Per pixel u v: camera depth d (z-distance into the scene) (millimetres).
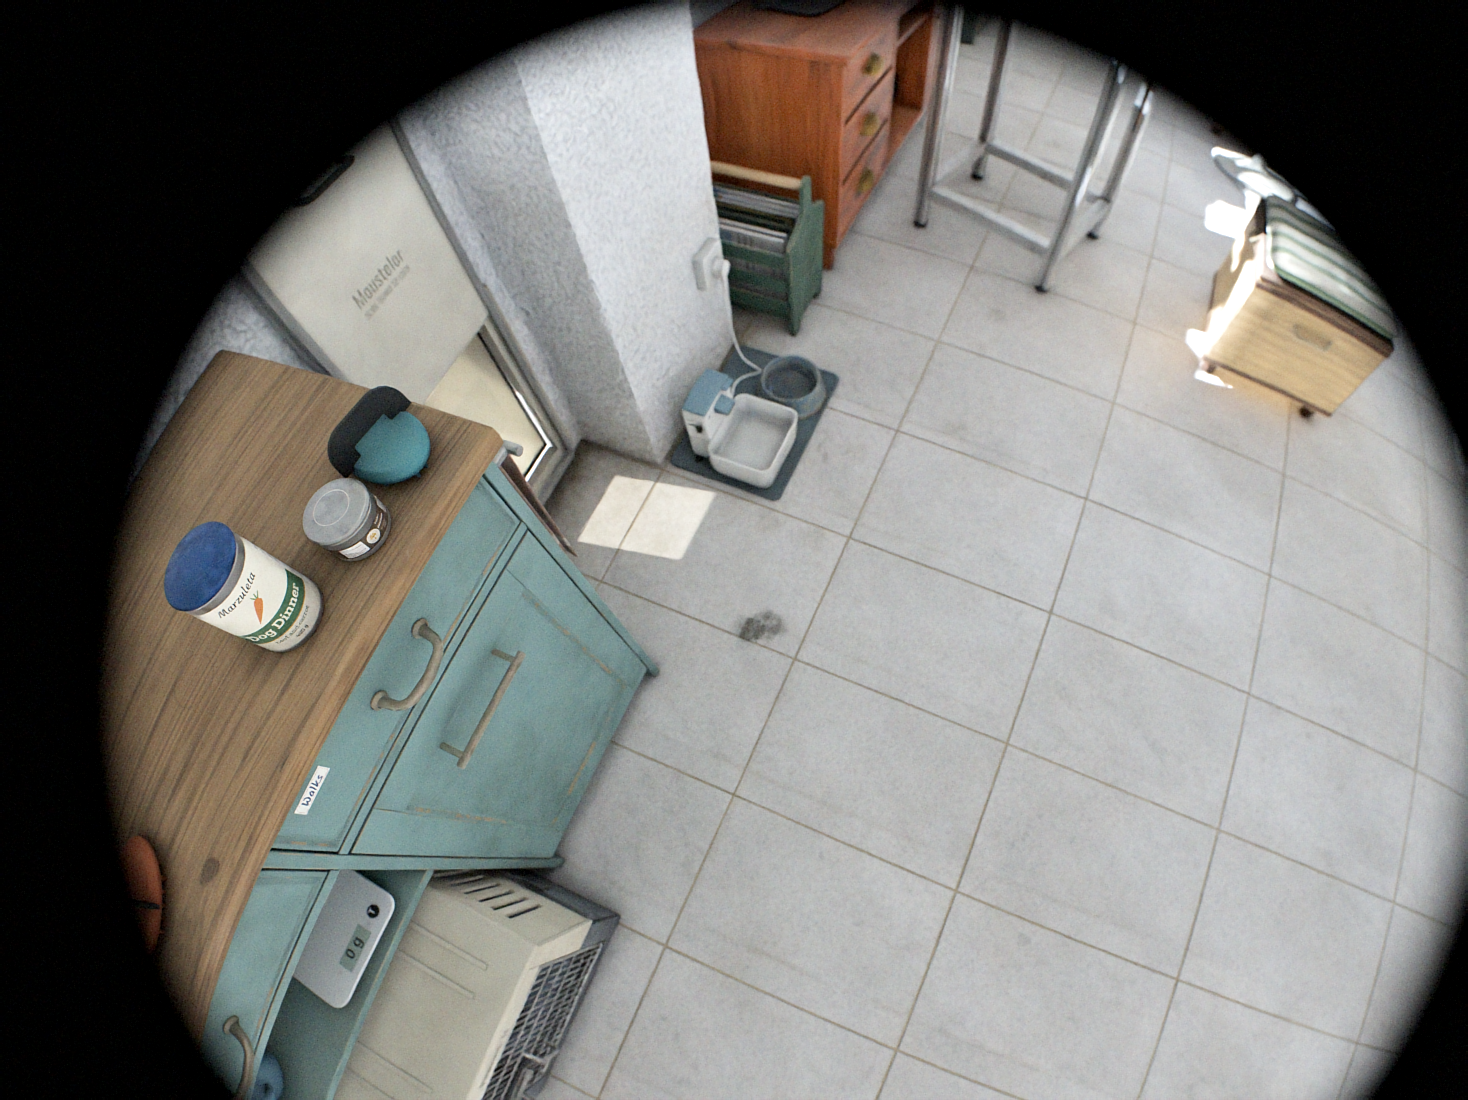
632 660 1197
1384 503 1463
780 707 1339
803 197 1288
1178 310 1639
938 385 1563
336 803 589
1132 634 1370
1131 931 1199
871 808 1277
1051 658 1358
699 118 1039
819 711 1335
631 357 1206
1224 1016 1146
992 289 1657
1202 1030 1141
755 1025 1168
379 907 762
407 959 830
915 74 1631
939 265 1685
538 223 903
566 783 1139
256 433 593
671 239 1150
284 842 536
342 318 788
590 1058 1154
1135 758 1295
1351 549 1425
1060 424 1527
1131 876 1229
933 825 1266
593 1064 1151
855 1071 1142
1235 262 1440
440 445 577
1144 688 1336
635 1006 1180
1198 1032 1140
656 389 1350
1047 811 1269
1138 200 1780
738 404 1484
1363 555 1420
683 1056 1154
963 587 1408
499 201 880
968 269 1680
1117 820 1260
